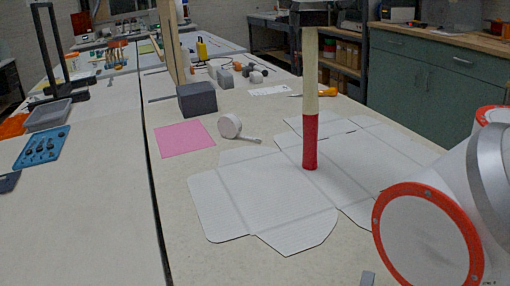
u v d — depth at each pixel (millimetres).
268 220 530
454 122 1748
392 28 2026
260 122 901
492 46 1418
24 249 481
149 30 3848
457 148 233
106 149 820
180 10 1088
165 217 557
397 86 2160
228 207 569
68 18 3691
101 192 637
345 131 808
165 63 1758
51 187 663
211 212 559
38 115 1157
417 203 236
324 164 674
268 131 845
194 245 491
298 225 513
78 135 923
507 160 181
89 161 765
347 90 2863
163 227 533
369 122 846
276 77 1369
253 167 685
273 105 1013
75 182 678
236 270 441
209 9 4354
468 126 1653
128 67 1756
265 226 517
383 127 813
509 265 192
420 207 234
